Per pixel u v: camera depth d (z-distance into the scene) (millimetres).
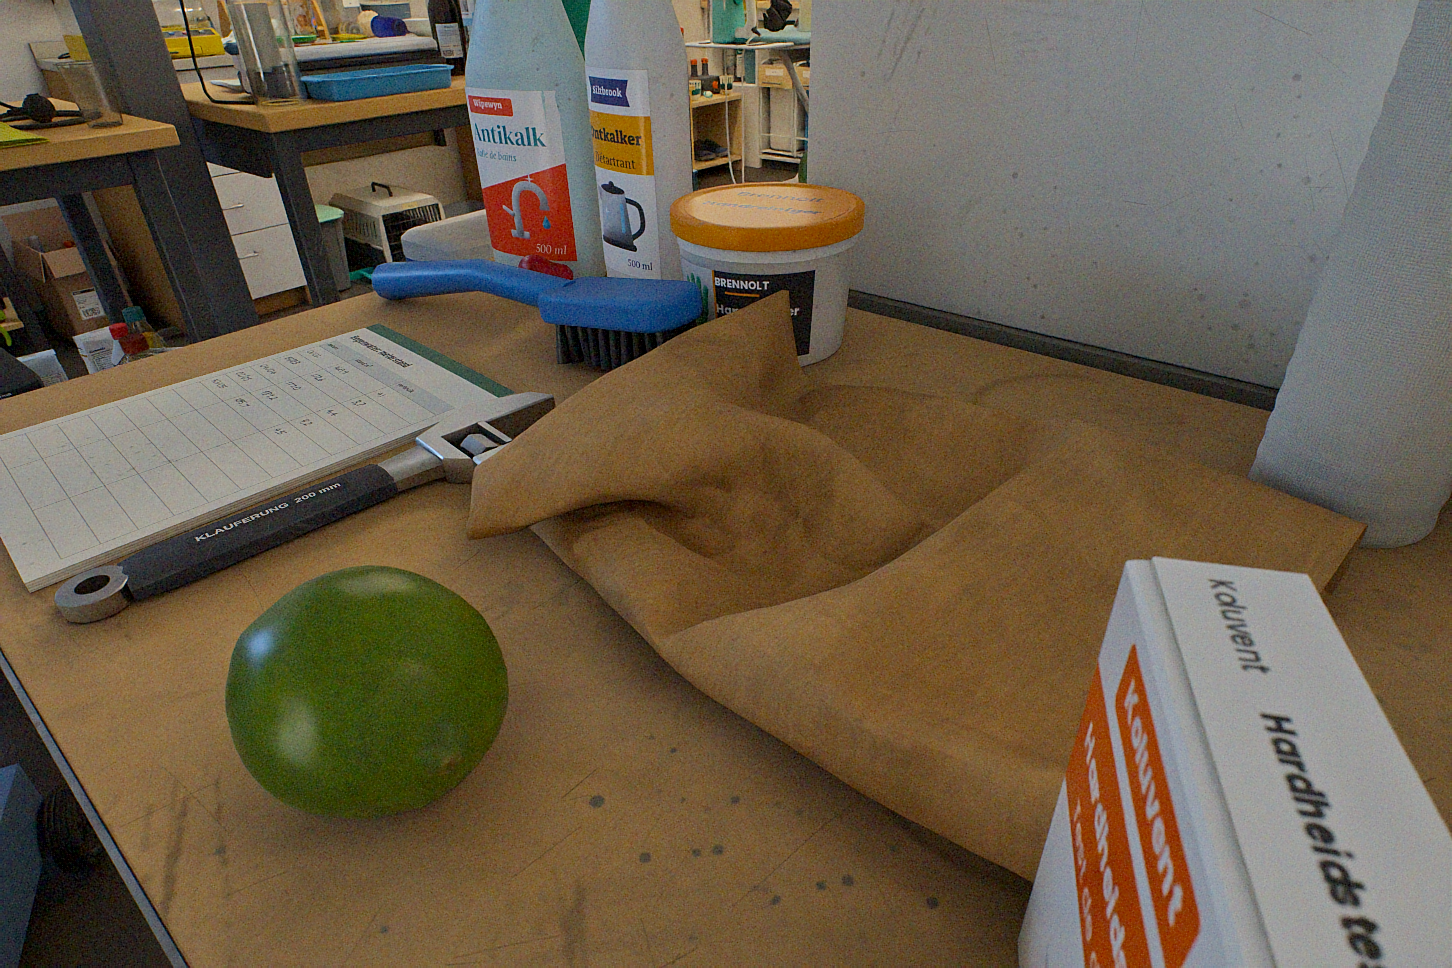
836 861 204
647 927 191
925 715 207
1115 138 415
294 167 1457
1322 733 98
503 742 238
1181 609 117
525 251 584
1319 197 372
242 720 191
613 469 296
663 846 209
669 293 407
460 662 201
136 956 1095
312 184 3663
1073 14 405
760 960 184
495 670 211
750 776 226
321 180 3686
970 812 185
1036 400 413
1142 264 431
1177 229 414
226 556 308
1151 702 109
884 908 194
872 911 193
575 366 464
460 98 1635
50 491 354
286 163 1445
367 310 551
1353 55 345
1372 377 277
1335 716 100
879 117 493
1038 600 256
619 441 299
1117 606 132
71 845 1145
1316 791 92
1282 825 88
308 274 1553
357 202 3520
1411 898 81
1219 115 383
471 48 532
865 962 183
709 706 248
